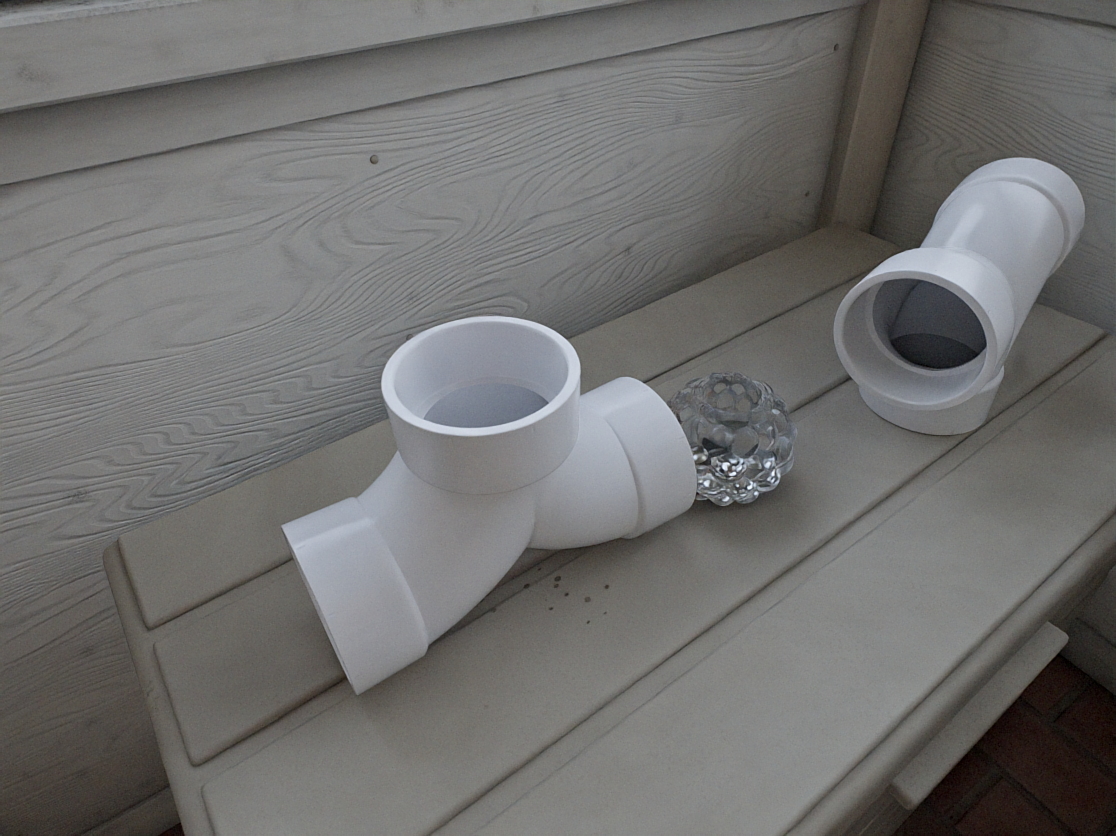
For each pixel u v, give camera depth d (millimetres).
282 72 498
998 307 440
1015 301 492
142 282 525
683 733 395
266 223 553
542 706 409
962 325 603
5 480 544
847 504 521
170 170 498
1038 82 759
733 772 379
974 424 572
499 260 695
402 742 395
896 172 933
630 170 728
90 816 777
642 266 810
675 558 487
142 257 516
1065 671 976
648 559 487
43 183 461
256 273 569
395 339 675
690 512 519
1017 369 638
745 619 457
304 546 369
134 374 557
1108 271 771
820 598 460
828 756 384
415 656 391
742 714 403
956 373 500
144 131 471
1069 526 500
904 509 516
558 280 751
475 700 413
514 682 421
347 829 362
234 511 531
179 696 419
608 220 746
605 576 477
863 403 608
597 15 609
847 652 431
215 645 445
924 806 849
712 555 489
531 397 431
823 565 487
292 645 443
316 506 532
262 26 458
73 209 478
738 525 508
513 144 637
